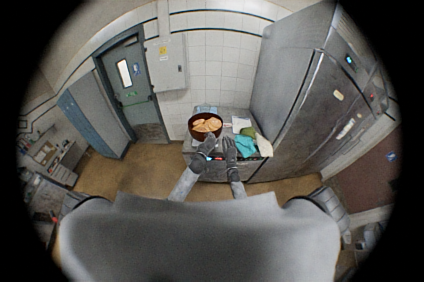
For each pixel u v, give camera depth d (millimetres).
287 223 58
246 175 1090
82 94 532
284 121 566
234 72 955
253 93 1064
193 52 766
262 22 393
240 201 126
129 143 1916
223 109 1183
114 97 1114
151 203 117
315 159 863
